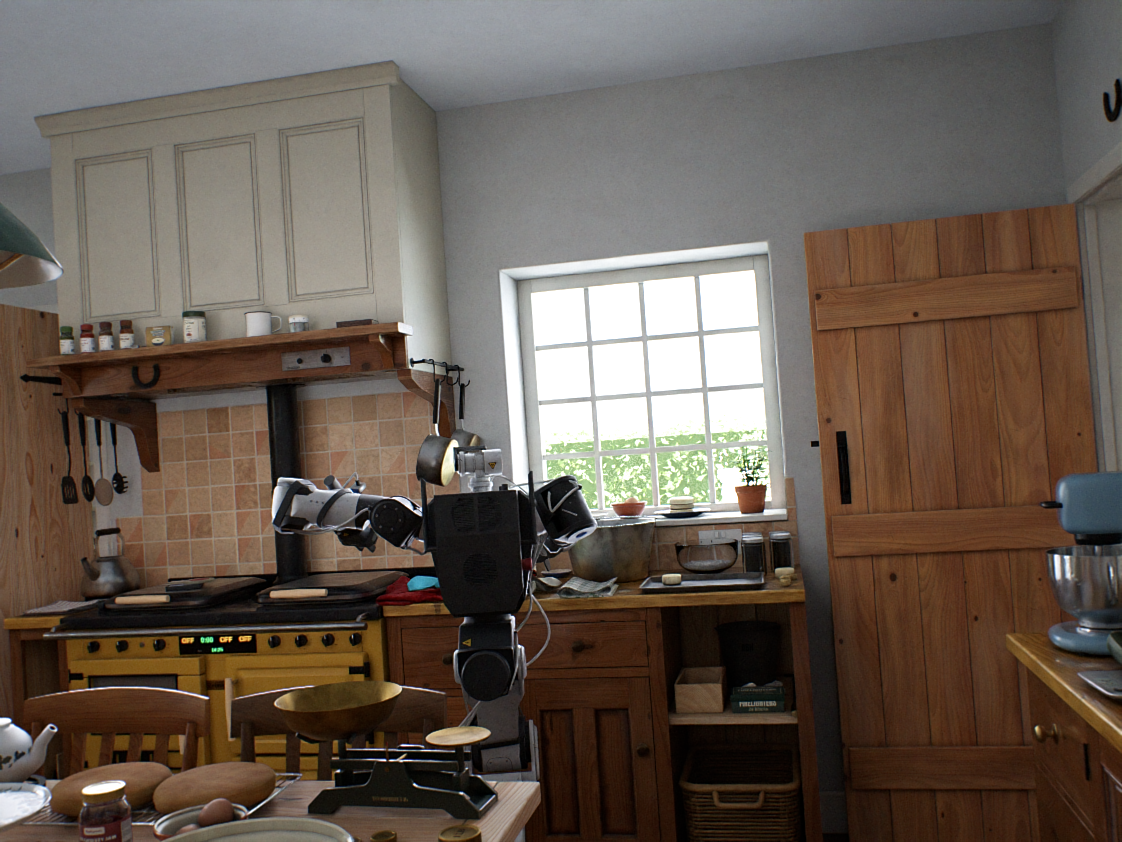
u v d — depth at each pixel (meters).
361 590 3.164
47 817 1.709
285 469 3.635
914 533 3.173
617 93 3.551
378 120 3.240
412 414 3.688
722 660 3.424
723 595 2.849
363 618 2.997
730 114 3.468
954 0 3.043
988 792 3.134
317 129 3.292
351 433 3.737
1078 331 3.100
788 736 3.374
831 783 3.363
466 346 3.655
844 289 3.229
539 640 2.979
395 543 2.480
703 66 3.435
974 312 3.145
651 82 3.526
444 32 3.020
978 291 3.144
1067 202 3.225
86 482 3.659
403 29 2.980
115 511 3.946
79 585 3.847
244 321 3.329
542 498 2.551
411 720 1.897
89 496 3.659
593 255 3.560
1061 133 3.232
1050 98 3.251
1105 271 3.111
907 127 3.343
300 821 1.249
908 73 3.345
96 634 3.138
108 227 3.454
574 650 2.922
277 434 3.638
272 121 3.319
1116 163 2.734
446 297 3.652
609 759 2.932
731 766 3.330
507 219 3.629
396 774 1.600
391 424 3.704
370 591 3.192
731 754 3.327
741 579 3.086
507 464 3.614
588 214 3.567
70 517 3.826
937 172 3.321
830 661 3.369
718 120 3.476
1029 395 3.127
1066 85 3.142
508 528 2.378
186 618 3.168
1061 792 1.951
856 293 3.221
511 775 2.677
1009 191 3.273
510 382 3.669
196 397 3.880
